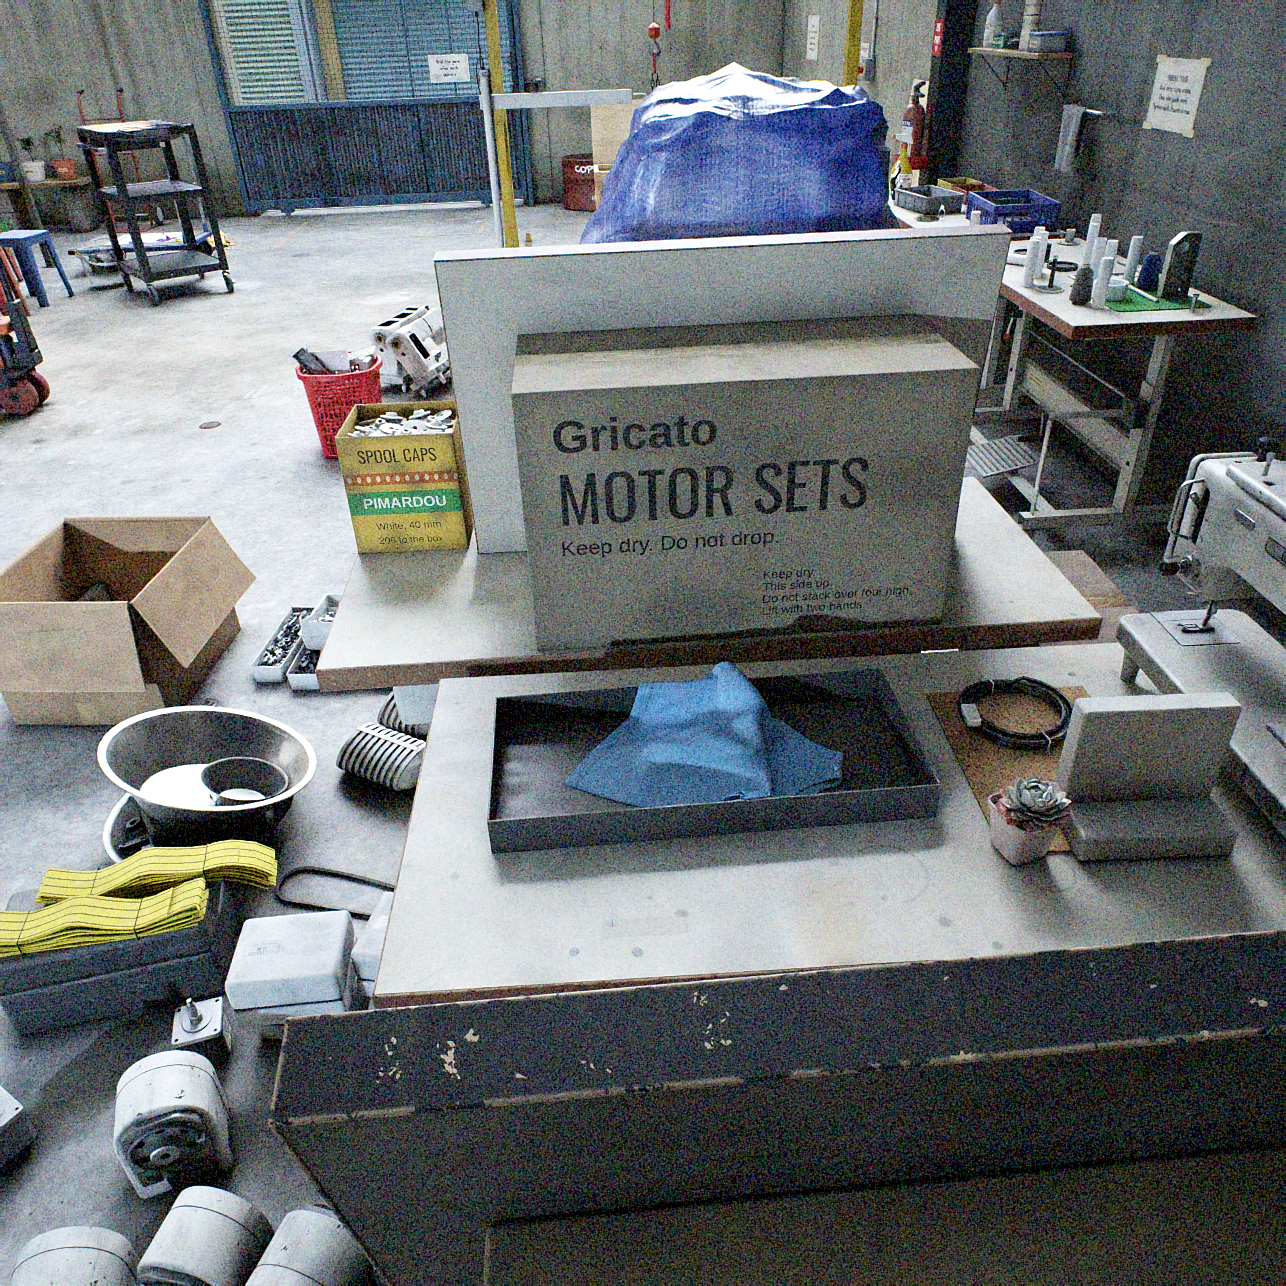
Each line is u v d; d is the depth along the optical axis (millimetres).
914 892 1064
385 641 1529
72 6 8784
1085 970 380
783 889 1074
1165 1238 424
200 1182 1595
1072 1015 368
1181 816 1094
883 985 377
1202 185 3152
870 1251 423
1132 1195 440
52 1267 1314
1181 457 3350
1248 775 1095
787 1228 432
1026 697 1348
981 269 1506
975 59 4868
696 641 1500
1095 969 381
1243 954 384
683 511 1384
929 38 5477
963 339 1576
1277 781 1069
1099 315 2947
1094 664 1415
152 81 9121
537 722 1334
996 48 4337
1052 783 1068
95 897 1819
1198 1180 444
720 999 374
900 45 5966
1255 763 1095
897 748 1265
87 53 8976
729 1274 418
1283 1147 456
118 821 2256
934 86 5031
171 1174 1565
